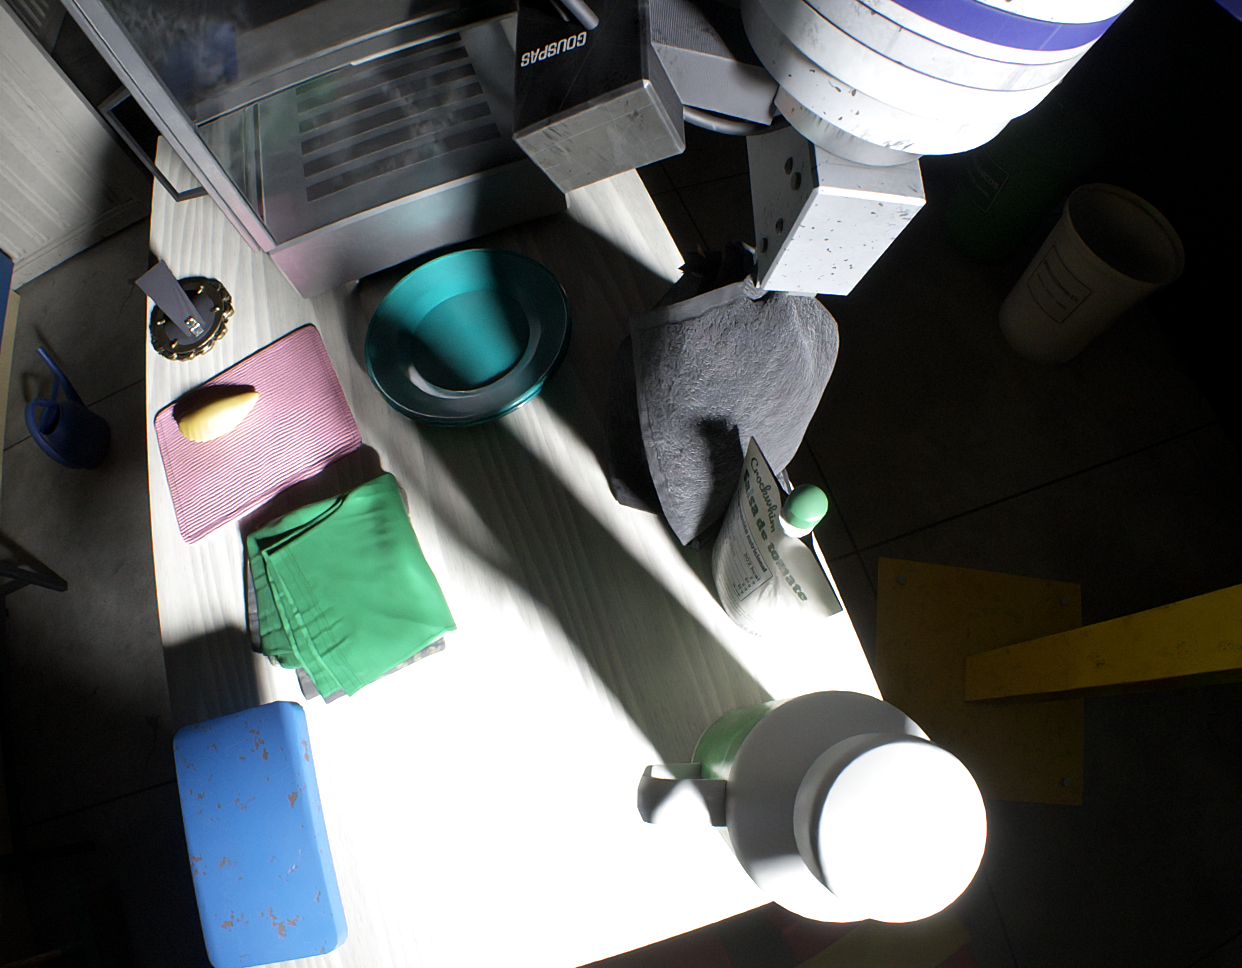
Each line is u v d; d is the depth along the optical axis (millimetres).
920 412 1375
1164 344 1403
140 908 1170
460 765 452
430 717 462
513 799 444
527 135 156
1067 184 1178
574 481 504
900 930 857
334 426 526
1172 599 1234
